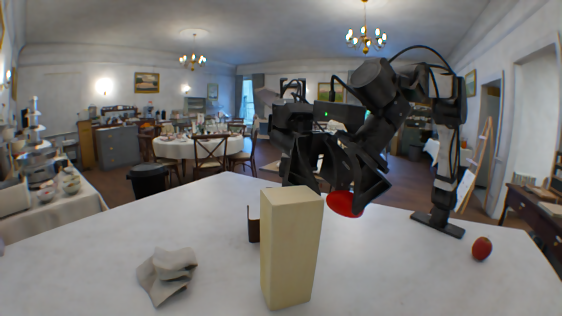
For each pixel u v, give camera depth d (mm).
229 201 778
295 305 344
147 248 461
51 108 3393
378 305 331
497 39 1936
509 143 1902
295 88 676
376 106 315
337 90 7531
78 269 324
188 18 3742
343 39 5117
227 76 9080
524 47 1291
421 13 2837
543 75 1484
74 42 3355
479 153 3149
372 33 4370
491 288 297
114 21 3065
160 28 4039
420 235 557
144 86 5814
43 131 3293
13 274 203
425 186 3553
